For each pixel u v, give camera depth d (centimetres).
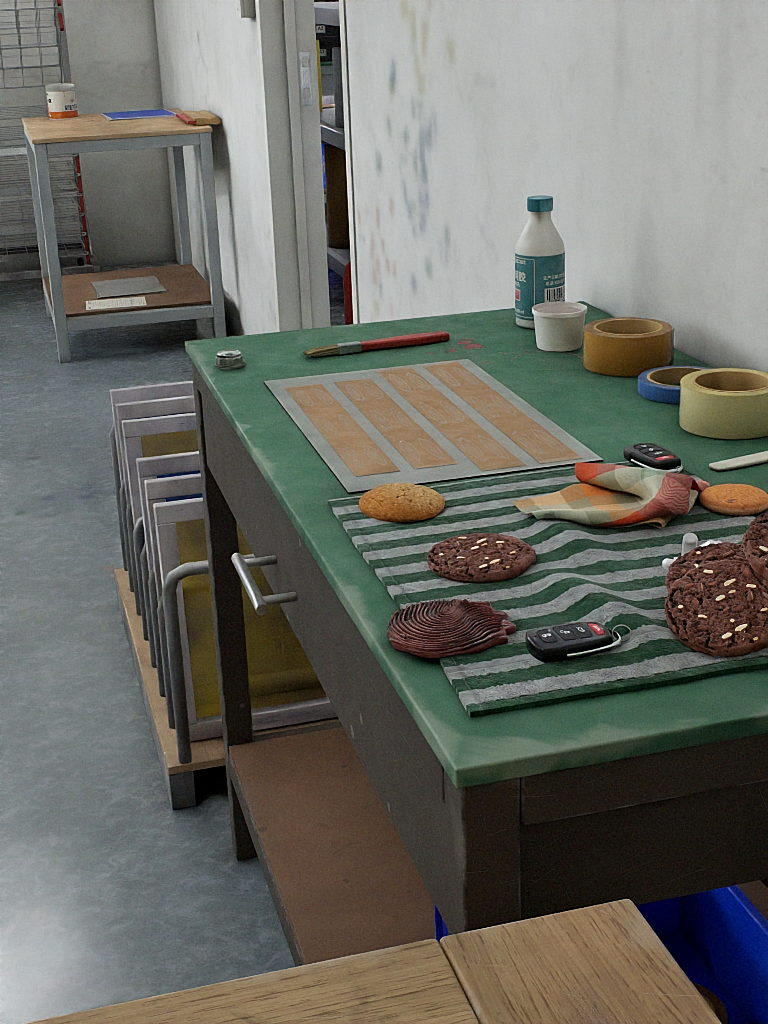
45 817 235.7
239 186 488.1
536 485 137.6
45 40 634.6
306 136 431.1
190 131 494.6
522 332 195.3
